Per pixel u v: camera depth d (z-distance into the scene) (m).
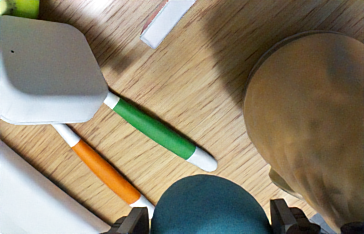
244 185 0.284
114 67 0.271
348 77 0.178
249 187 0.284
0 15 0.237
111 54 0.269
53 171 0.294
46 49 0.224
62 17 0.267
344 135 0.151
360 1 0.249
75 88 0.211
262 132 0.204
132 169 0.288
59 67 0.218
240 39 0.260
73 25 0.267
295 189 0.180
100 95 0.218
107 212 0.299
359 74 0.179
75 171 0.292
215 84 0.268
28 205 0.278
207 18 0.259
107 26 0.266
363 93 0.167
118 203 0.296
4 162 0.273
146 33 0.230
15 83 0.188
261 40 0.260
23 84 0.191
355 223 0.114
